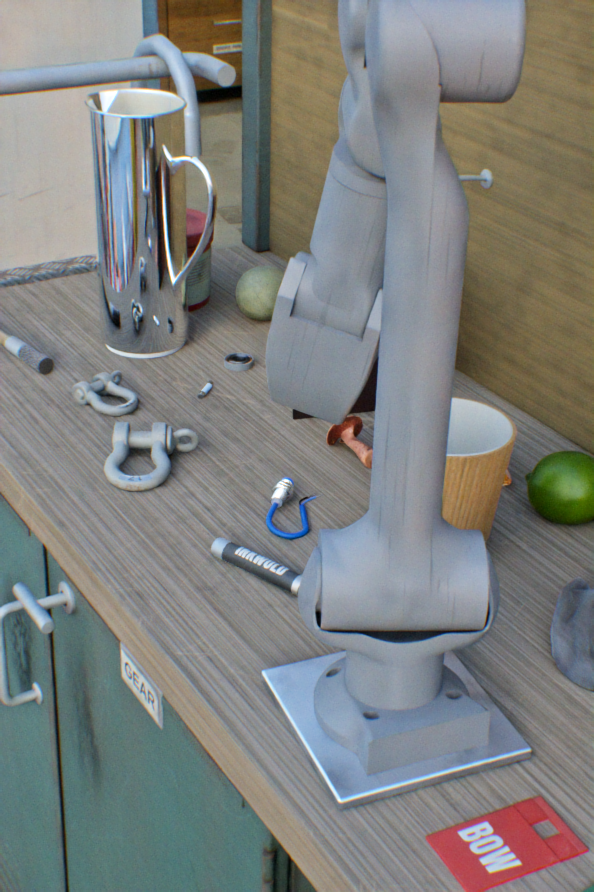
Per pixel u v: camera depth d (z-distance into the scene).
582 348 1.267
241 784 0.934
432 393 0.804
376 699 0.910
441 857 0.842
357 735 0.902
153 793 1.164
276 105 1.639
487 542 1.153
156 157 1.351
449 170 0.739
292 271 1.029
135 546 1.135
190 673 0.992
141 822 1.208
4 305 1.562
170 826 1.145
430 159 0.727
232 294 1.609
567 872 0.838
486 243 1.354
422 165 0.729
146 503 1.195
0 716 1.557
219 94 5.387
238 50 5.287
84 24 2.677
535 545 1.151
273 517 1.179
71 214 2.807
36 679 1.397
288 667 0.986
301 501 1.204
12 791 1.584
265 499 1.205
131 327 1.430
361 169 0.973
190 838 1.110
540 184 1.267
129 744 1.190
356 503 1.203
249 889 1.024
